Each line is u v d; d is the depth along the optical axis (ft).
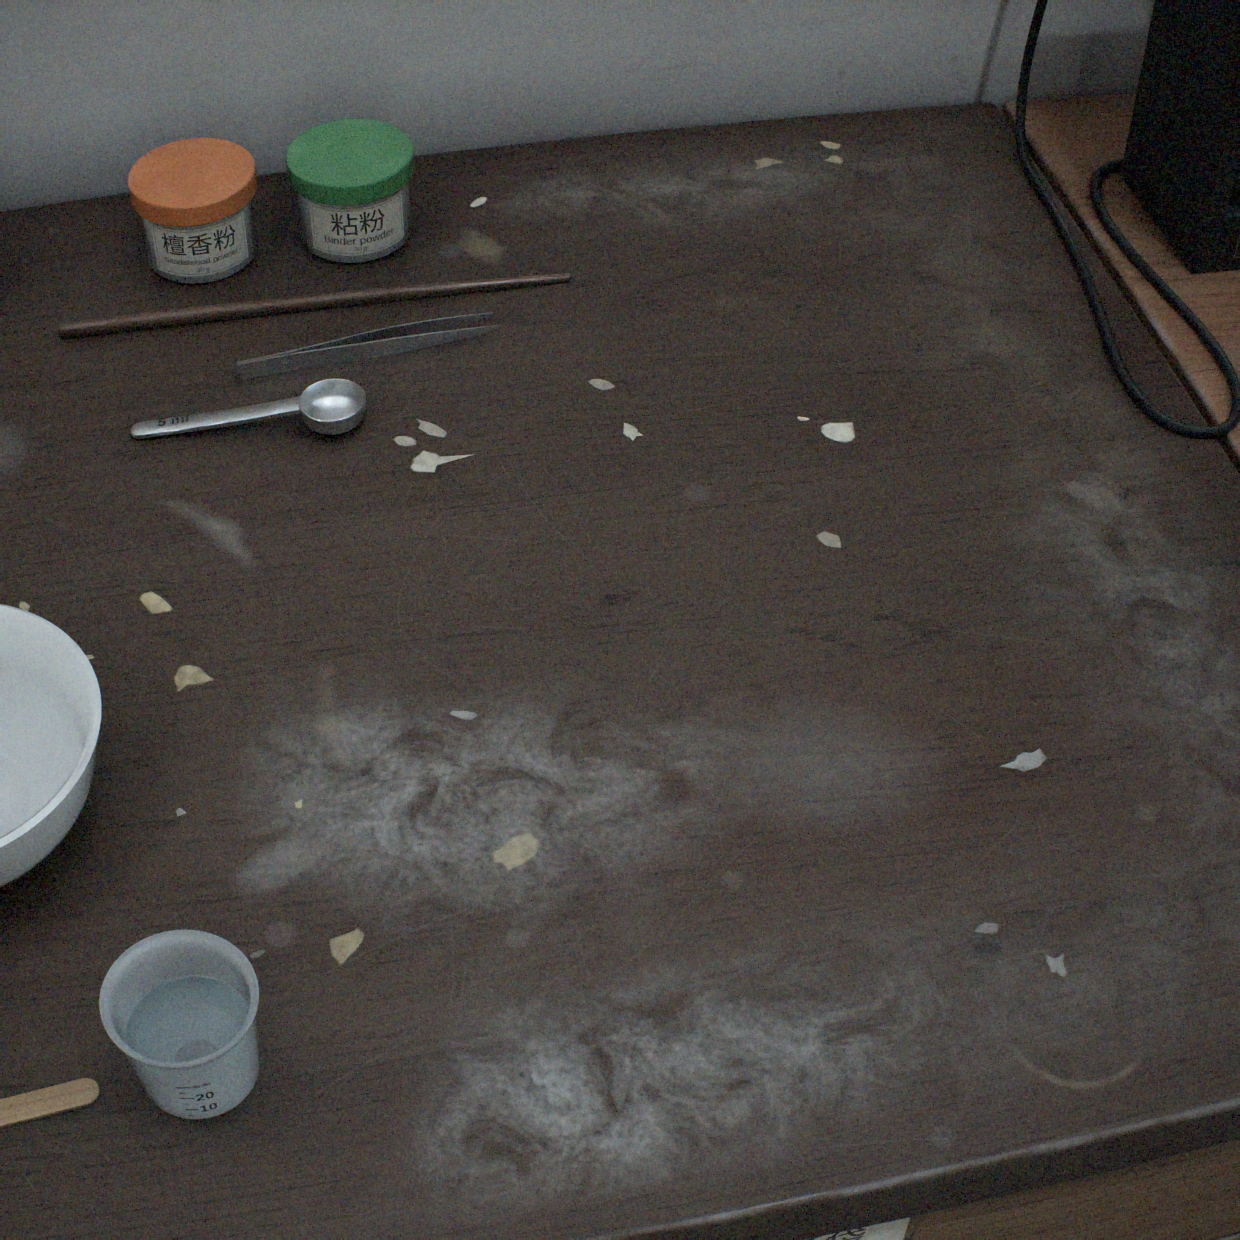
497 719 2.354
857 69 3.285
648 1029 2.055
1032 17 3.271
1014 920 2.154
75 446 2.695
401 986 2.088
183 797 2.264
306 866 2.198
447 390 2.782
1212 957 2.117
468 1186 1.922
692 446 2.702
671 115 3.281
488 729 2.343
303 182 2.889
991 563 2.549
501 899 2.171
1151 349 2.875
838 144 3.244
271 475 2.654
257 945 2.122
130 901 2.159
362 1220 1.892
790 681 2.402
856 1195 1.925
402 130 2.981
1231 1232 2.448
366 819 2.246
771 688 2.393
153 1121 1.964
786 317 2.909
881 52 3.269
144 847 2.212
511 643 2.441
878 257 3.022
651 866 2.205
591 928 2.145
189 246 2.898
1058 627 2.470
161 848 2.211
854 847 2.225
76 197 3.145
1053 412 2.767
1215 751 2.327
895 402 2.775
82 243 3.039
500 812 2.256
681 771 2.301
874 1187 1.926
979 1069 2.020
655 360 2.833
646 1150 1.953
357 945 2.124
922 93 3.348
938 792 2.282
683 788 2.284
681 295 2.944
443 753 2.316
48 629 2.222
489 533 2.578
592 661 2.421
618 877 2.194
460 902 2.167
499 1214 1.900
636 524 2.592
